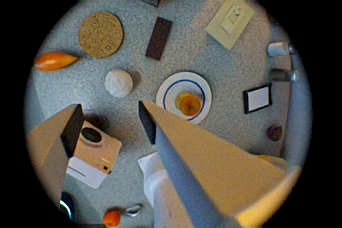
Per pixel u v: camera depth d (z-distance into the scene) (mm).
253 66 317
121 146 336
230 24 241
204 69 303
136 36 263
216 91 324
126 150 341
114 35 251
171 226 183
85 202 1300
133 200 402
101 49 256
